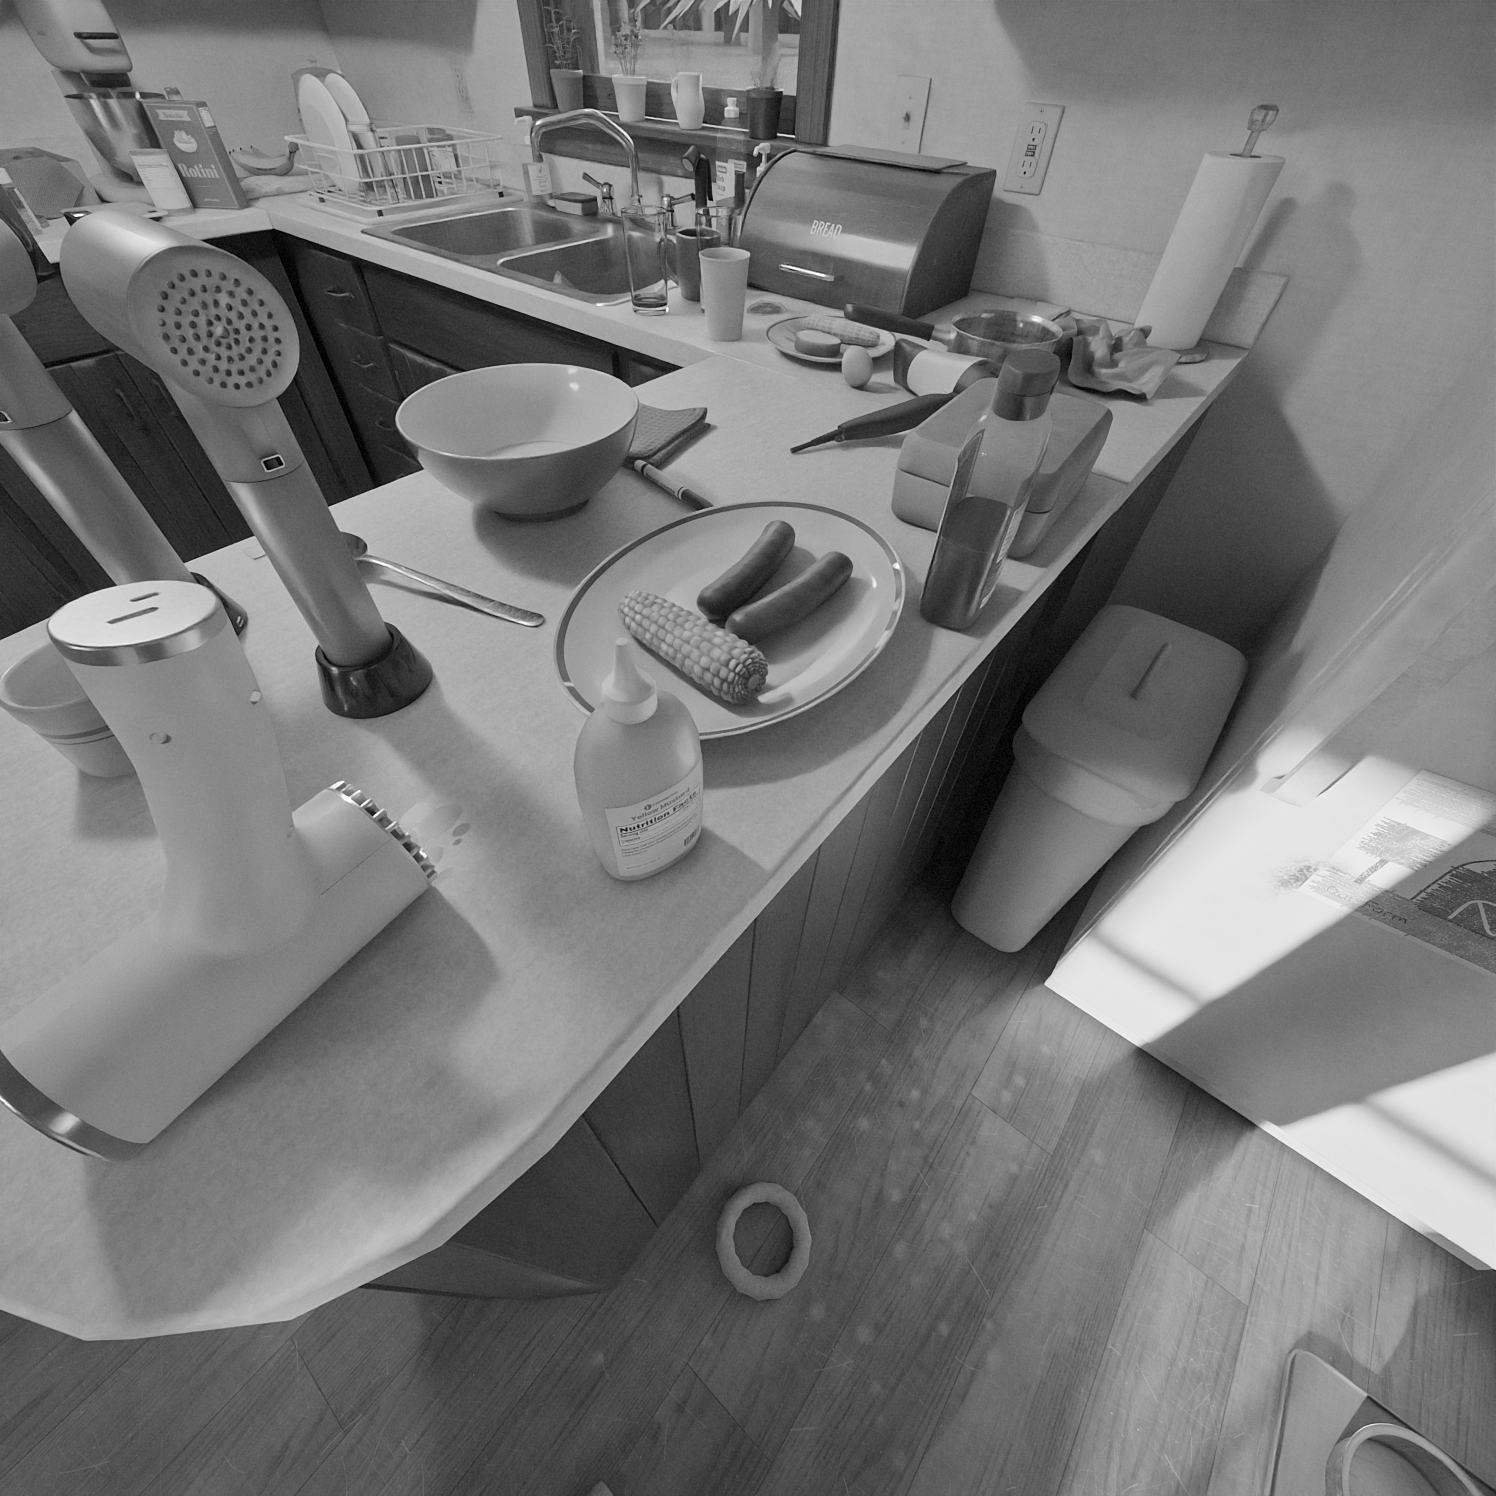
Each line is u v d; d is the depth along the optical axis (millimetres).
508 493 593
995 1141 1113
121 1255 277
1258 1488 855
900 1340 943
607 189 1567
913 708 505
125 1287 270
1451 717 595
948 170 1096
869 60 1196
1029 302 1205
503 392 715
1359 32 853
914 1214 1043
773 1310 962
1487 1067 762
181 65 1816
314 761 458
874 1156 1094
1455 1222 920
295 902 306
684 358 1065
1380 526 844
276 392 326
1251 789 752
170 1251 278
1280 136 943
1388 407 1029
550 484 593
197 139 1517
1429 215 900
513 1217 452
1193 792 959
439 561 624
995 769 1380
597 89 1611
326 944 320
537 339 1297
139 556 478
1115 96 1025
